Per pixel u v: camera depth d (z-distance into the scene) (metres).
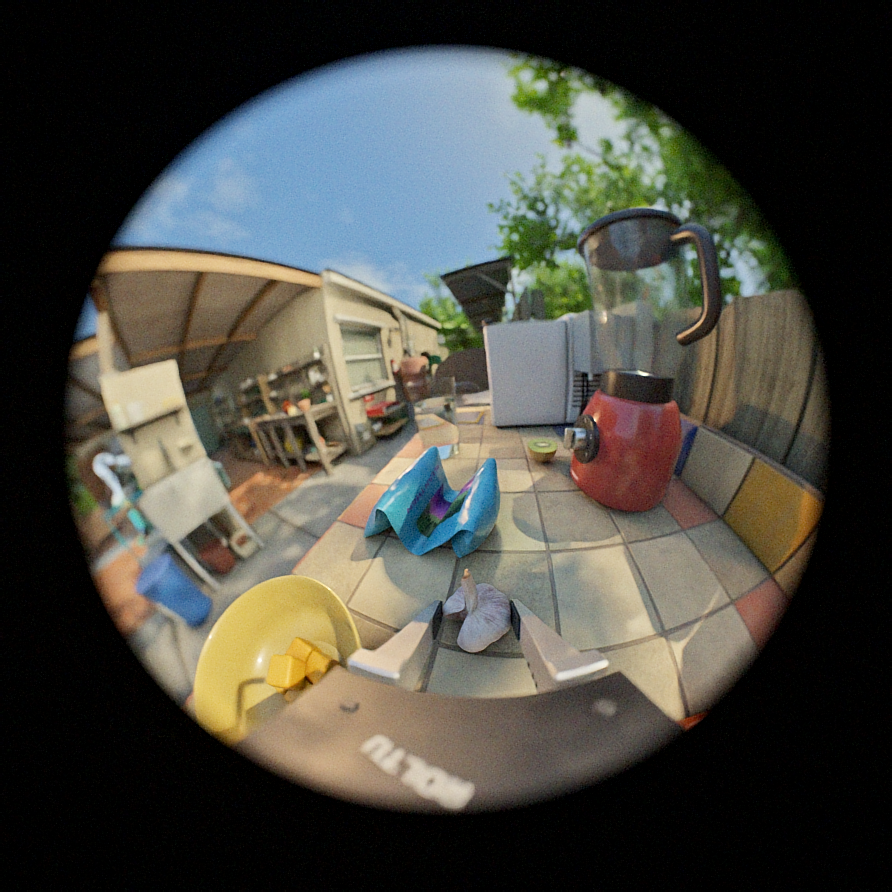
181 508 0.441
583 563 0.137
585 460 0.211
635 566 0.109
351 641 0.084
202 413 4.012
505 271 1.925
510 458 0.365
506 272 1.968
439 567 0.171
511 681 0.060
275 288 1.383
